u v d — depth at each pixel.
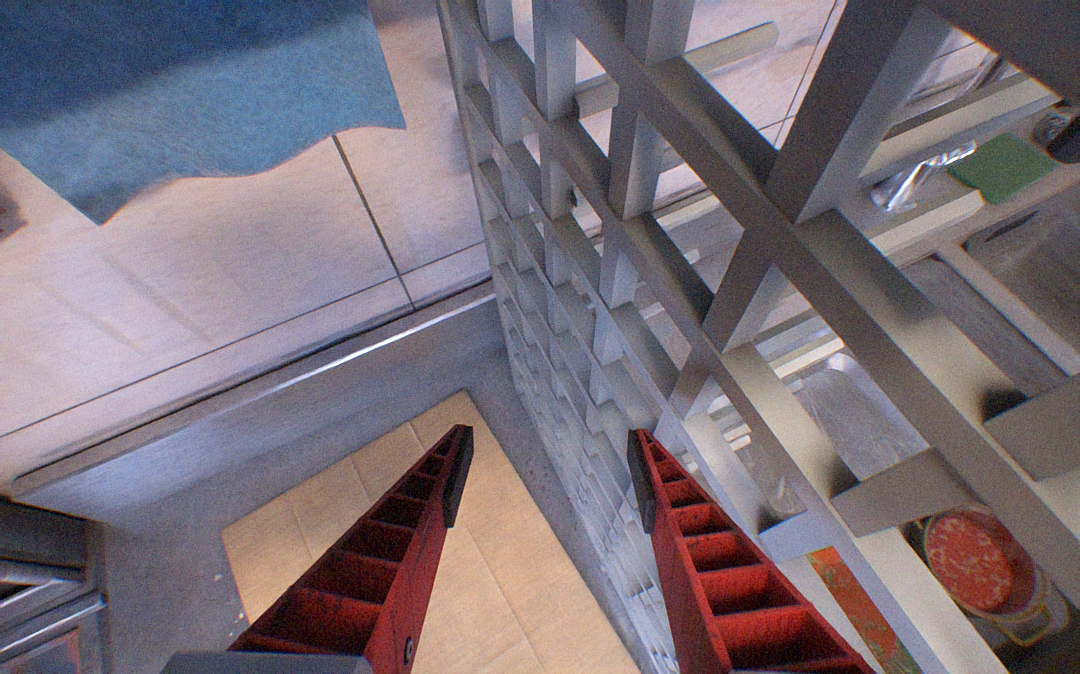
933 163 0.587
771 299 0.107
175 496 0.529
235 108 0.225
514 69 0.175
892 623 0.102
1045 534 0.064
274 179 0.334
